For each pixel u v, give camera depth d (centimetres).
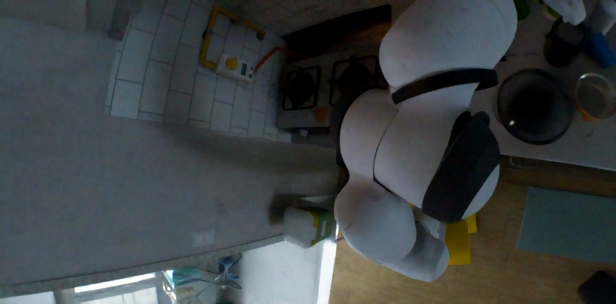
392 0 67.4
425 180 18.5
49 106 36.6
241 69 80.8
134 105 59.3
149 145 67.1
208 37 71.3
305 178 144.3
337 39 104.0
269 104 109.7
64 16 28.7
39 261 36.4
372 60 81.5
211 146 88.7
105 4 32.9
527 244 105.5
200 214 88.4
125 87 55.2
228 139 95.1
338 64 90.9
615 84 30.2
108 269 56.8
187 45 69.5
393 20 71.7
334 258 192.1
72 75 40.3
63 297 127.6
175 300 210.3
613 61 27.3
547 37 35.1
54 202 41.4
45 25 28.1
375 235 24.9
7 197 28.3
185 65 71.1
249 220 111.5
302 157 138.9
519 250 108.8
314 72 98.8
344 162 28.9
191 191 83.9
